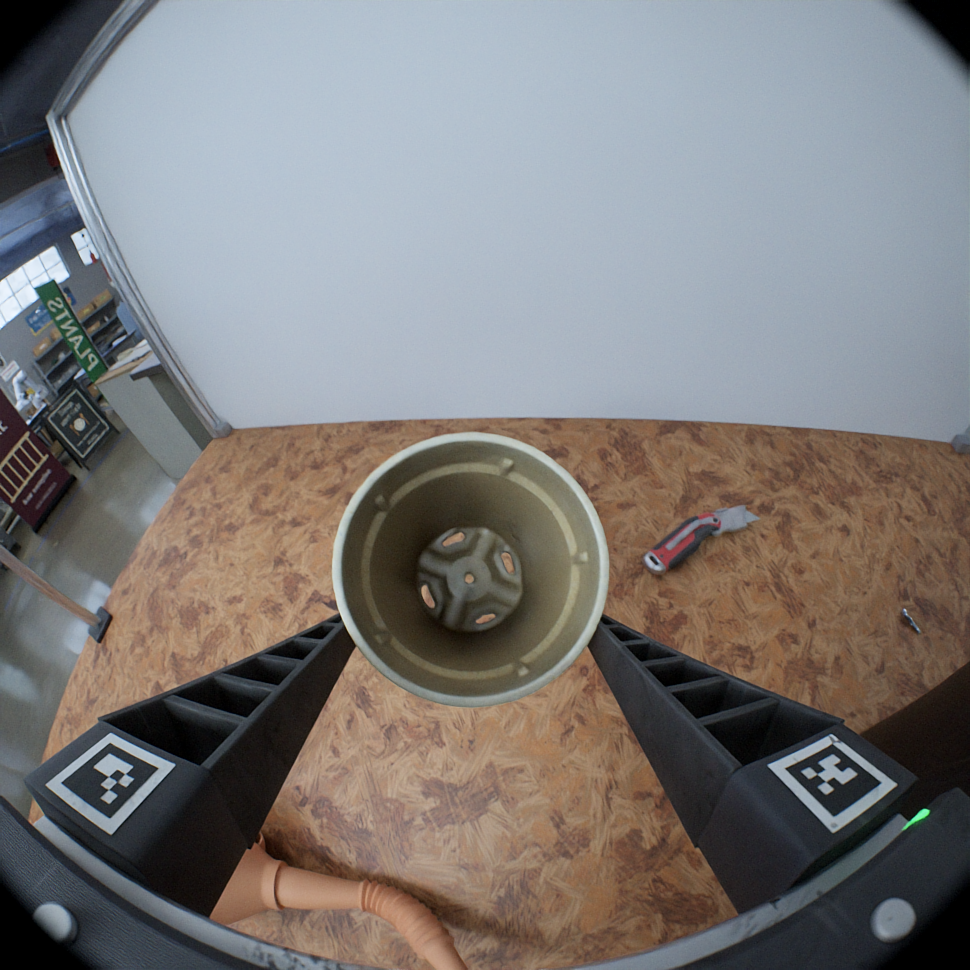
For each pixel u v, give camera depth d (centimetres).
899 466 36.1
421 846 21.7
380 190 34.2
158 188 31.8
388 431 61.2
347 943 14.1
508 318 45.1
